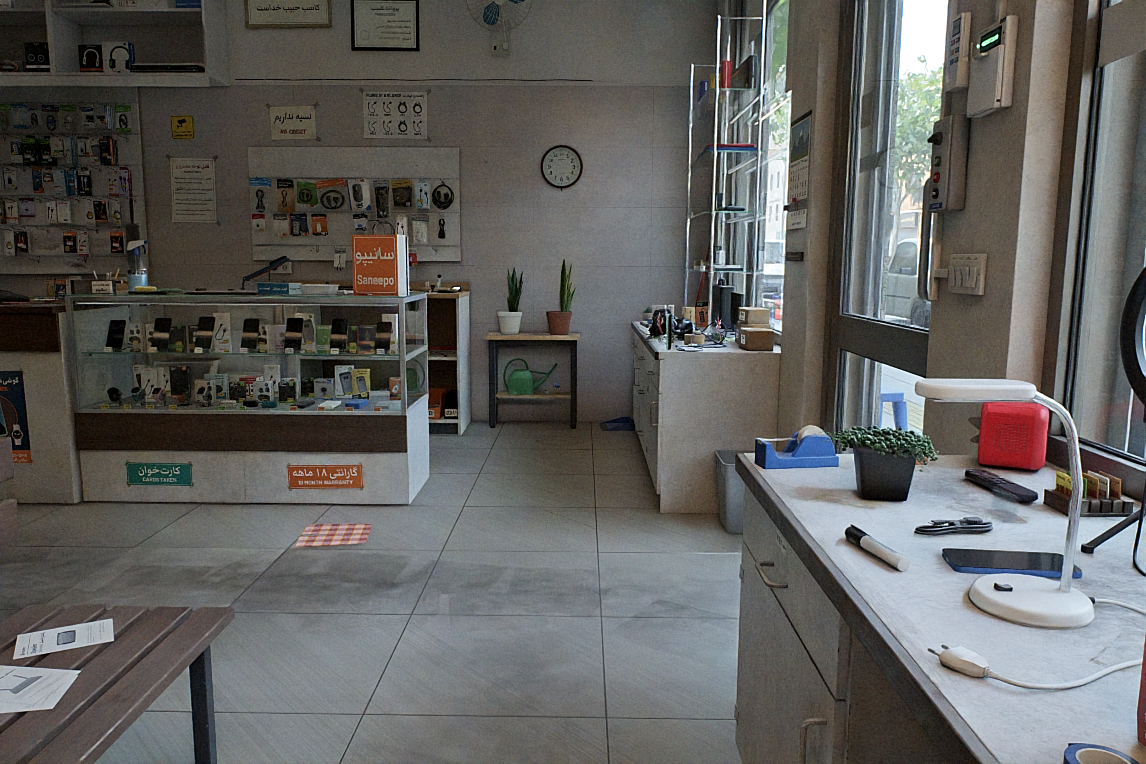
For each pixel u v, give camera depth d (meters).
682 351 3.711
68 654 1.438
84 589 2.887
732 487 3.462
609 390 5.877
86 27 5.579
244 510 3.805
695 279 5.757
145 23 5.528
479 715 2.106
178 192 5.730
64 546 3.322
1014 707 0.758
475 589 2.908
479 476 4.420
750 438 3.743
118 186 5.653
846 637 1.114
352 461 3.873
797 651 1.321
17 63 5.378
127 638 1.499
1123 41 1.507
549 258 5.753
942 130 1.928
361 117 5.641
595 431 5.599
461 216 5.723
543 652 2.443
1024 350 1.716
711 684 2.264
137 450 3.883
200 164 5.702
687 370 3.705
